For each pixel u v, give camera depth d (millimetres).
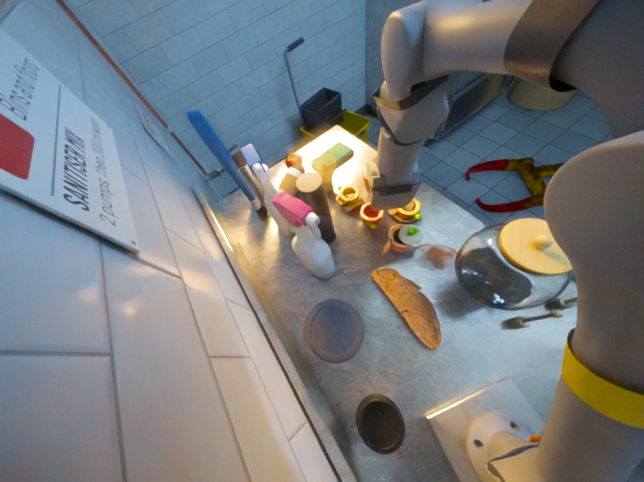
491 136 1758
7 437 82
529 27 119
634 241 89
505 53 134
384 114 298
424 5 198
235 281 464
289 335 473
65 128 235
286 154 1996
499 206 1404
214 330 263
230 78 1373
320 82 1722
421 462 354
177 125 1380
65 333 121
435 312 441
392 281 487
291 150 1998
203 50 1216
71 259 154
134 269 205
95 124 311
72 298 137
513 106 1860
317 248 432
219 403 193
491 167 1578
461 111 1618
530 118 1763
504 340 407
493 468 260
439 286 474
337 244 573
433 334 424
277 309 523
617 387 129
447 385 393
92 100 392
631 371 123
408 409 389
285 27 1357
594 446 160
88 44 669
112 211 215
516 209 1428
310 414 334
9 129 165
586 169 99
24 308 112
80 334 128
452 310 447
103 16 961
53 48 384
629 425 138
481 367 395
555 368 375
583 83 116
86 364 121
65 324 124
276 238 621
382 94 291
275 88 1563
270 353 379
